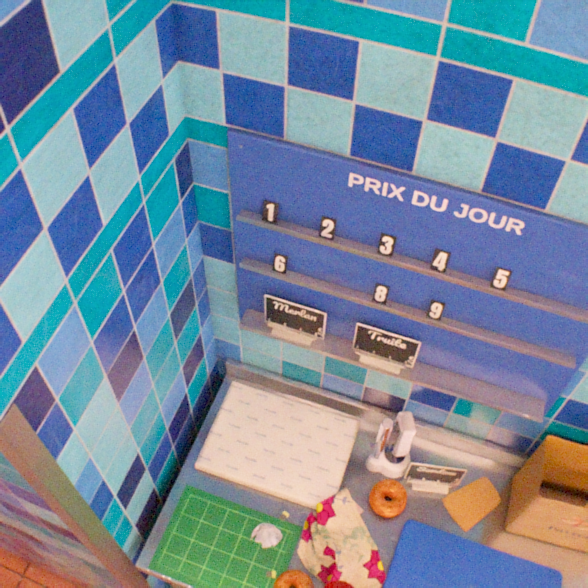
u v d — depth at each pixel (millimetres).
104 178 917
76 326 965
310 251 1255
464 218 1054
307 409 1684
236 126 1093
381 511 1524
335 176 1082
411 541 1500
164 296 1272
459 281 1136
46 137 754
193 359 1567
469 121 927
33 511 1253
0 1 602
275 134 1078
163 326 1313
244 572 1461
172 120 1071
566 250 1026
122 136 929
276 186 1149
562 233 1003
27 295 815
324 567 1460
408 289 1241
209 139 1138
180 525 1521
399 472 1595
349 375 1593
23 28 650
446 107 923
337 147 1054
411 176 1036
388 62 899
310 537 1502
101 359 1080
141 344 1229
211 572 1459
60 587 2225
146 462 1448
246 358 1707
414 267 1149
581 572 1468
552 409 1410
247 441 1627
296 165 1094
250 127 1084
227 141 1127
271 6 891
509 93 868
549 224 998
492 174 985
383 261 1166
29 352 857
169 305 1312
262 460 1599
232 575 1456
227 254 1383
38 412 923
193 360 1569
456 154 981
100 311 1027
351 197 1107
